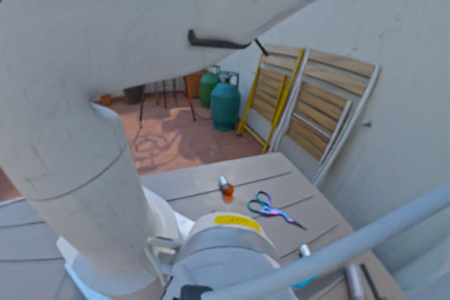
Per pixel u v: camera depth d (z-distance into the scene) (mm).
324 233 252
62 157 51
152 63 73
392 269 518
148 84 2518
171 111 2078
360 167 700
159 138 1519
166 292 62
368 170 659
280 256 219
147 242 124
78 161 58
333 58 678
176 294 56
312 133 884
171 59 79
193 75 2322
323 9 626
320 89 773
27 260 137
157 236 131
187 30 70
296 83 926
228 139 1596
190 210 274
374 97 561
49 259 155
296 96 922
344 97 709
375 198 633
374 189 636
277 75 1063
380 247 598
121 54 56
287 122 1031
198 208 279
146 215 124
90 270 105
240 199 303
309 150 920
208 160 1311
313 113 850
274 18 73
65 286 135
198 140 1538
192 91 2527
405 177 485
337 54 667
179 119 1887
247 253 79
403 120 461
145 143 1434
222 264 69
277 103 1095
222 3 67
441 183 338
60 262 159
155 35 60
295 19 826
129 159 98
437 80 290
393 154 529
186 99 2522
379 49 464
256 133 1599
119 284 104
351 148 735
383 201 592
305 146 946
